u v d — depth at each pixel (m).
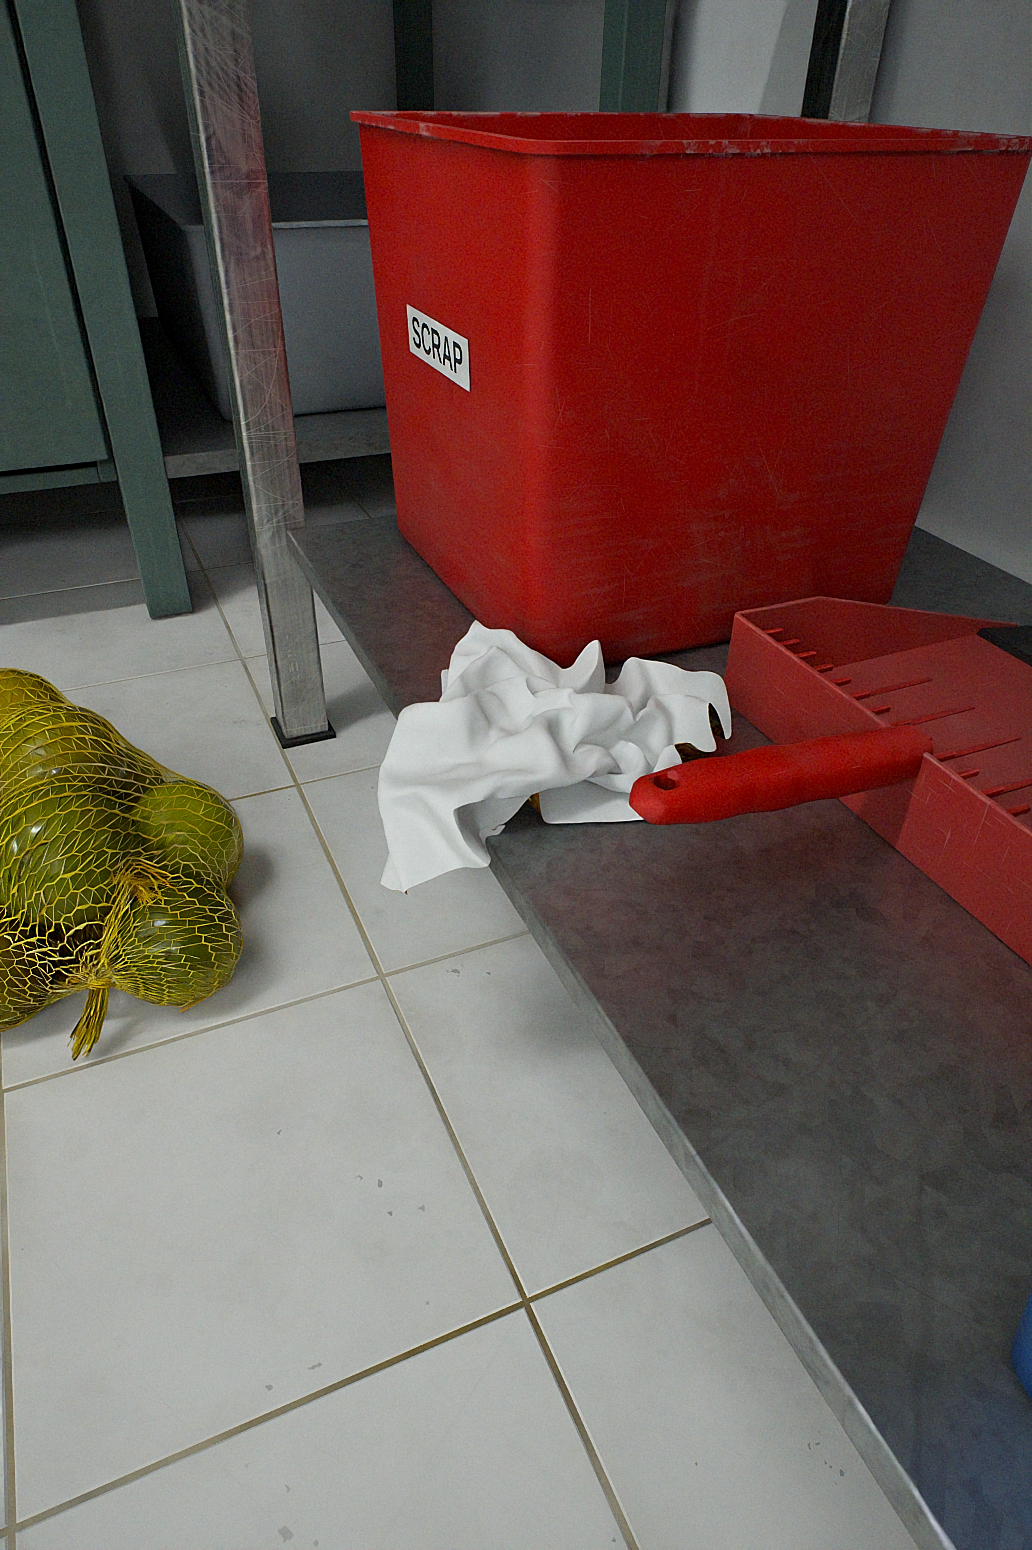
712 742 0.444
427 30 1.263
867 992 0.349
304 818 0.704
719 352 0.448
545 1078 0.528
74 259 0.761
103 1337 0.417
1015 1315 0.260
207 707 0.821
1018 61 0.605
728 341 0.447
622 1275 0.443
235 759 0.762
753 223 0.420
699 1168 0.294
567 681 0.496
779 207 0.420
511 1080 0.527
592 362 0.426
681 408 0.457
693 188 0.400
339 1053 0.539
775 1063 0.324
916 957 0.364
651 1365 0.412
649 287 0.417
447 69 1.344
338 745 0.780
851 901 0.388
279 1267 0.443
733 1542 0.364
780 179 0.413
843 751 0.373
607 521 0.476
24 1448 0.384
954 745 0.472
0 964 0.516
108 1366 0.408
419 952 0.601
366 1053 0.539
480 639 0.495
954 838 0.381
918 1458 0.232
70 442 0.829
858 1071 0.322
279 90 1.284
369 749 0.776
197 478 1.264
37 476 0.851
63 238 0.767
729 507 0.502
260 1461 0.382
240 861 0.622
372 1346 0.416
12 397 0.794
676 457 0.471
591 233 0.394
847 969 0.358
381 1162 0.486
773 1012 0.341
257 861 0.666
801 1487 0.378
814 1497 0.375
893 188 0.437
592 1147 0.495
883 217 0.443
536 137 0.584
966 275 0.479
